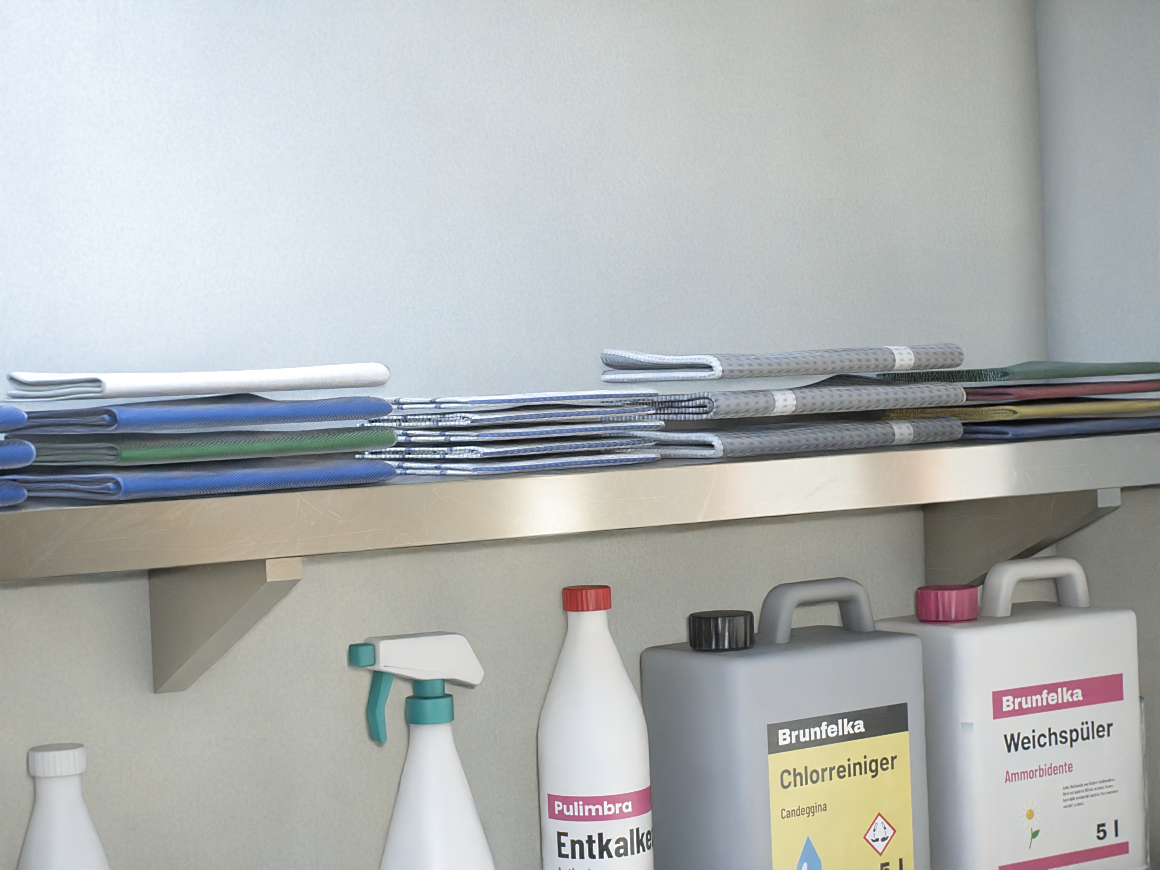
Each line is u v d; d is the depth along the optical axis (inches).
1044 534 72.56
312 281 66.25
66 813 56.49
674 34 72.63
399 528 55.87
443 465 59.93
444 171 68.45
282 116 65.77
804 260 75.24
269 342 65.57
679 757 66.60
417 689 62.05
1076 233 79.17
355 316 66.95
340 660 66.71
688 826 66.41
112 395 53.28
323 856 66.43
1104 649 71.72
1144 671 77.40
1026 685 70.08
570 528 58.35
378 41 67.33
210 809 64.65
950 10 78.40
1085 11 78.23
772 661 65.05
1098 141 78.02
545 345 70.23
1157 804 77.18
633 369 67.65
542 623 70.17
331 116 66.56
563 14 70.55
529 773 69.94
